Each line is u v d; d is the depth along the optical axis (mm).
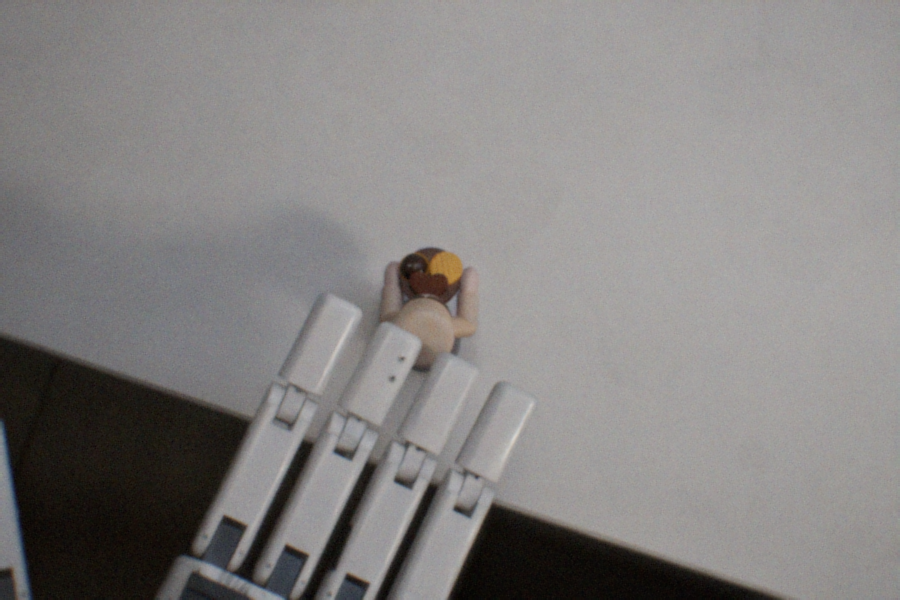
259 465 497
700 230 589
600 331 582
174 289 584
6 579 474
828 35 602
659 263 587
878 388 580
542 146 594
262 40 600
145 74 598
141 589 1272
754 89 598
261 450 498
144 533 1280
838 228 589
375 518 505
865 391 579
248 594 485
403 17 602
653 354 581
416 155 593
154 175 591
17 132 594
